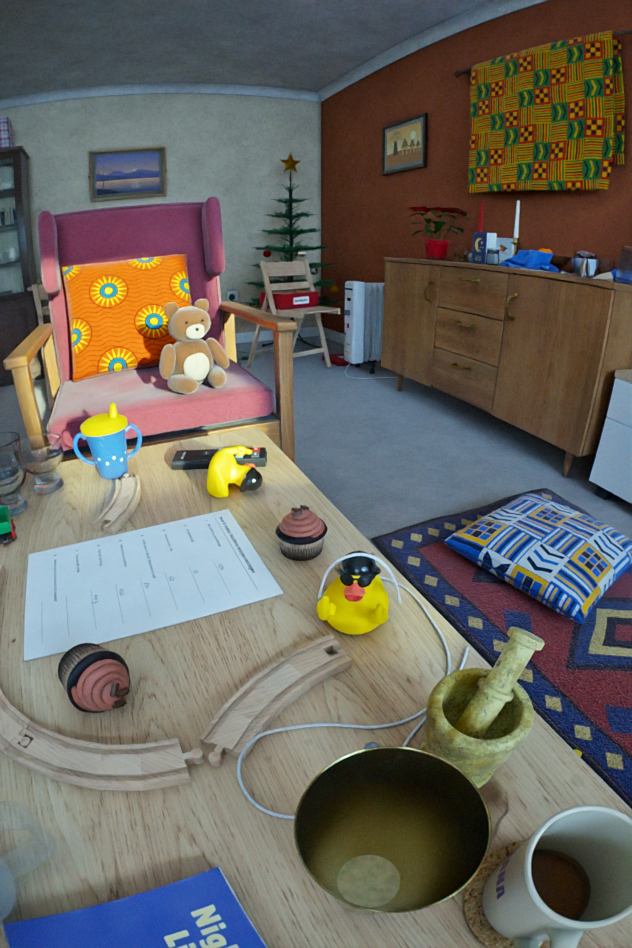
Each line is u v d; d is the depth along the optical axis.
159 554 0.587
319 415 2.313
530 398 1.715
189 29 1.819
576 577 1.017
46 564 0.558
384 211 2.950
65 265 1.389
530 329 1.626
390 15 1.717
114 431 0.733
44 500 0.713
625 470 1.411
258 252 3.736
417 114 2.325
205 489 0.750
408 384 2.833
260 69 2.579
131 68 2.271
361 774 0.219
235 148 3.209
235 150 3.218
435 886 0.177
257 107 3.084
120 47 1.903
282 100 3.121
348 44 2.156
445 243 2.228
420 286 2.162
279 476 0.791
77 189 2.888
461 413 2.364
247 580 0.545
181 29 1.804
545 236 1.872
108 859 0.245
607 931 0.175
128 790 0.302
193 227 1.527
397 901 0.206
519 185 1.809
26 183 2.604
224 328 1.723
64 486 0.757
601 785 0.291
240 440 0.931
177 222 1.495
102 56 1.978
